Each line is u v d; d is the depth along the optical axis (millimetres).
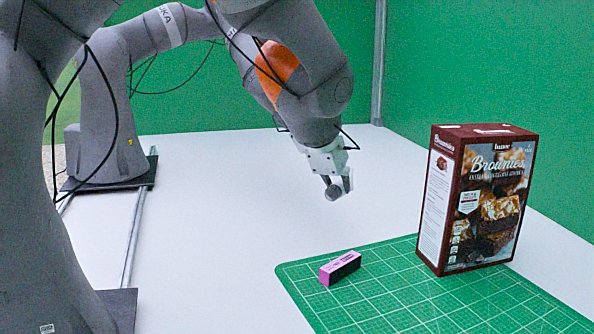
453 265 762
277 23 570
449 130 717
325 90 632
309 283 751
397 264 812
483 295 700
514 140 704
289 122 727
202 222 985
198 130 1821
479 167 701
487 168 707
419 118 1649
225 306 683
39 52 433
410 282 751
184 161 1426
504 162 713
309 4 591
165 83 1717
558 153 961
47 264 431
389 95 1887
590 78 833
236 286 741
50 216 433
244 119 1860
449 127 742
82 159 1140
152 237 904
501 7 1109
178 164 1394
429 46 1524
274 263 820
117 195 1125
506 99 1145
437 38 1465
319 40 599
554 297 672
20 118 359
